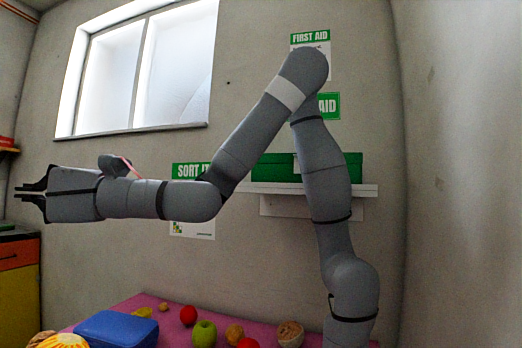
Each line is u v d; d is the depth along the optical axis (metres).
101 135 1.039
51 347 0.384
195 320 0.680
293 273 0.721
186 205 0.343
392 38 0.688
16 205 1.293
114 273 0.954
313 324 0.685
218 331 0.669
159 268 0.880
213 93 0.874
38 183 0.345
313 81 0.389
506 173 0.239
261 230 0.767
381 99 0.686
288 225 0.741
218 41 0.893
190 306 0.697
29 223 1.220
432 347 0.391
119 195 0.343
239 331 0.604
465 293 0.310
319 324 0.680
